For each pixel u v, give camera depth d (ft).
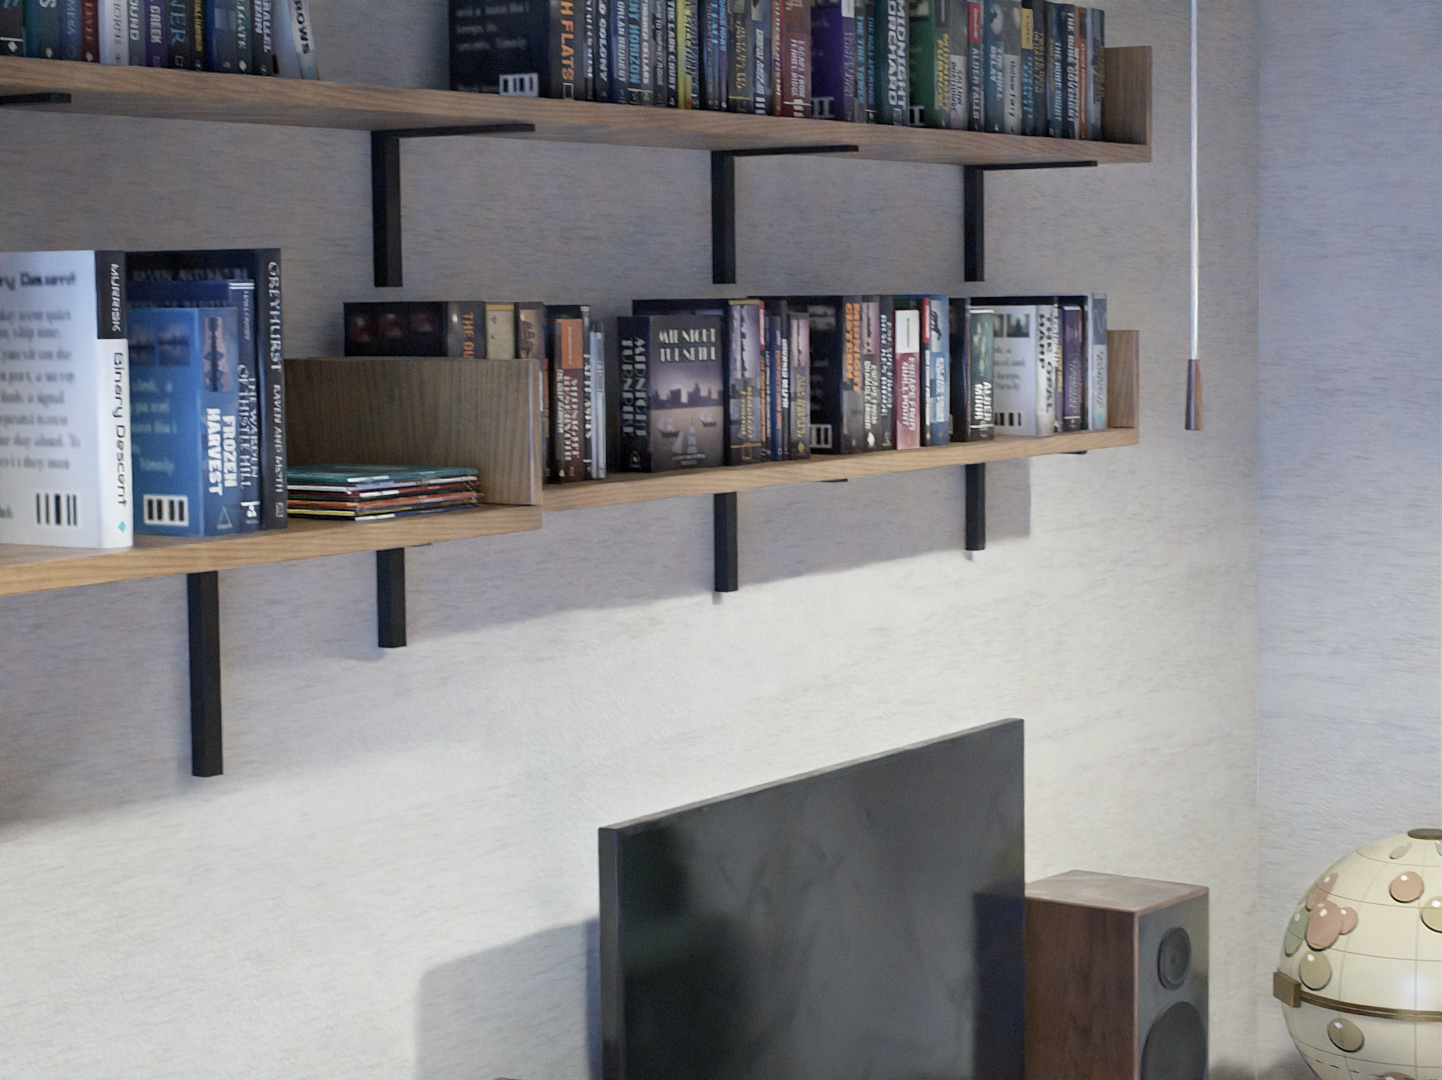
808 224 12.791
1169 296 15.860
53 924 9.233
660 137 11.029
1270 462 16.896
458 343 9.924
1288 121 16.681
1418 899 14.649
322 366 9.772
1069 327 13.629
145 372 8.354
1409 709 16.554
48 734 9.186
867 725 13.362
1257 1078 17.230
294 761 10.143
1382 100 16.372
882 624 13.442
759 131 11.018
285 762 10.105
